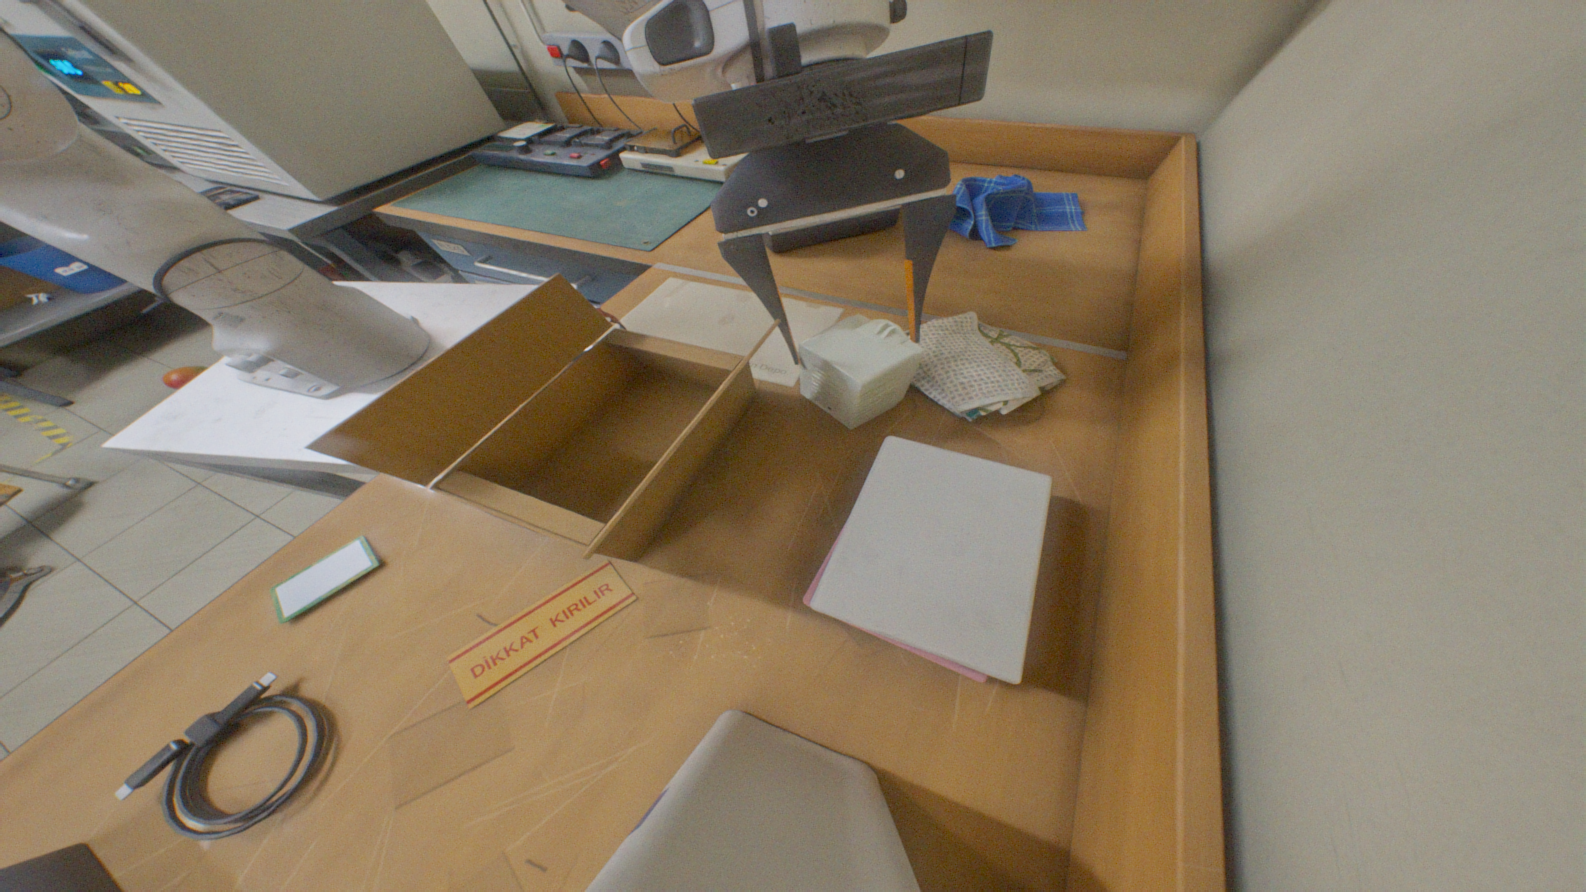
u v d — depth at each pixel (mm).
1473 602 137
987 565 240
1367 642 157
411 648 274
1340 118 318
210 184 820
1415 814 127
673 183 702
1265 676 184
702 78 212
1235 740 183
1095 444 345
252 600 299
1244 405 271
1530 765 113
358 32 660
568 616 281
